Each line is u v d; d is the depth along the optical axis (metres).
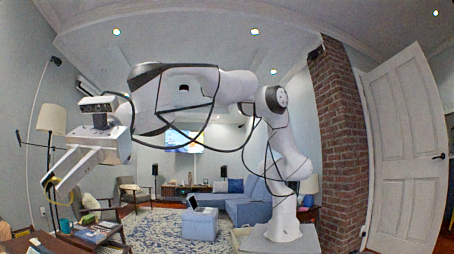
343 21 1.250
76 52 1.342
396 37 1.075
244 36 1.584
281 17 1.340
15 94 0.540
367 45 1.495
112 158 0.238
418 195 0.609
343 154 1.253
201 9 1.219
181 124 4.899
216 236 2.118
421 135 0.660
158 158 4.611
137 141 0.300
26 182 0.690
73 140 0.214
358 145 1.232
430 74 0.474
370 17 1.013
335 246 1.110
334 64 1.361
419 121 0.680
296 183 2.007
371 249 0.961
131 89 0.330
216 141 4.975
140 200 2.887
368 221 1.108
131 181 3.303
